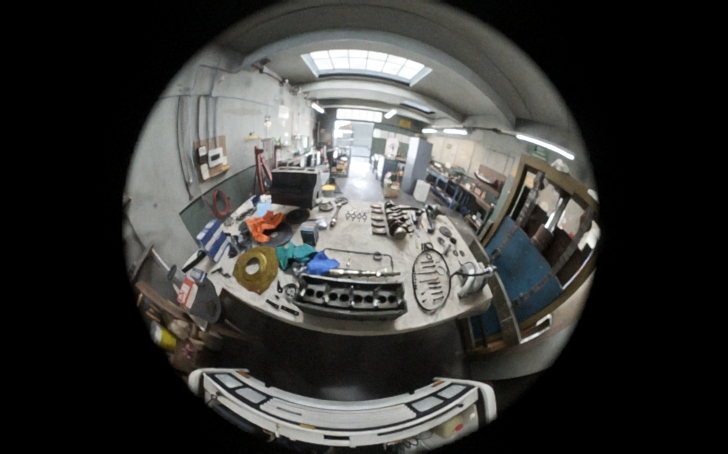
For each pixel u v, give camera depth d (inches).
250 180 75.82
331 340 30.47
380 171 151.97
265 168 76.13
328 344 28.85
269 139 82.19
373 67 56.54
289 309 15.67
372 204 46.33
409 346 28.72
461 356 17.86
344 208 43.75
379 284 17.56
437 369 16.72
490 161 73.81
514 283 14.52
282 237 28.47
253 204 38.46
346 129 136.17
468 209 122.13
